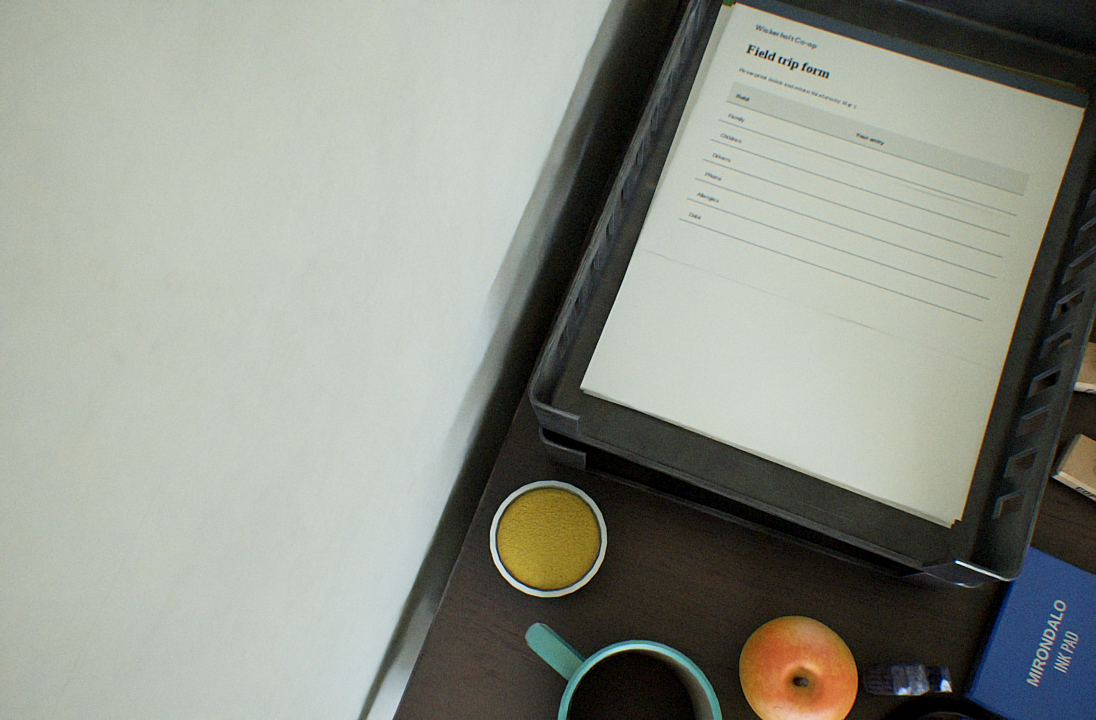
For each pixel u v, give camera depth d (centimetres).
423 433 52.8
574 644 63.5
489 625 63.8
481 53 39.7
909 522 58.5
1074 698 61.2
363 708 64.0
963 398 60.0
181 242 22.9
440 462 59.9
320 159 28.5
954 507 58.4
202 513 29.2
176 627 30.5
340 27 27.0
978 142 64.3
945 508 58.4
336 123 28.7
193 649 32.4
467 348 56.0
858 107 64.9
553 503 63.4
